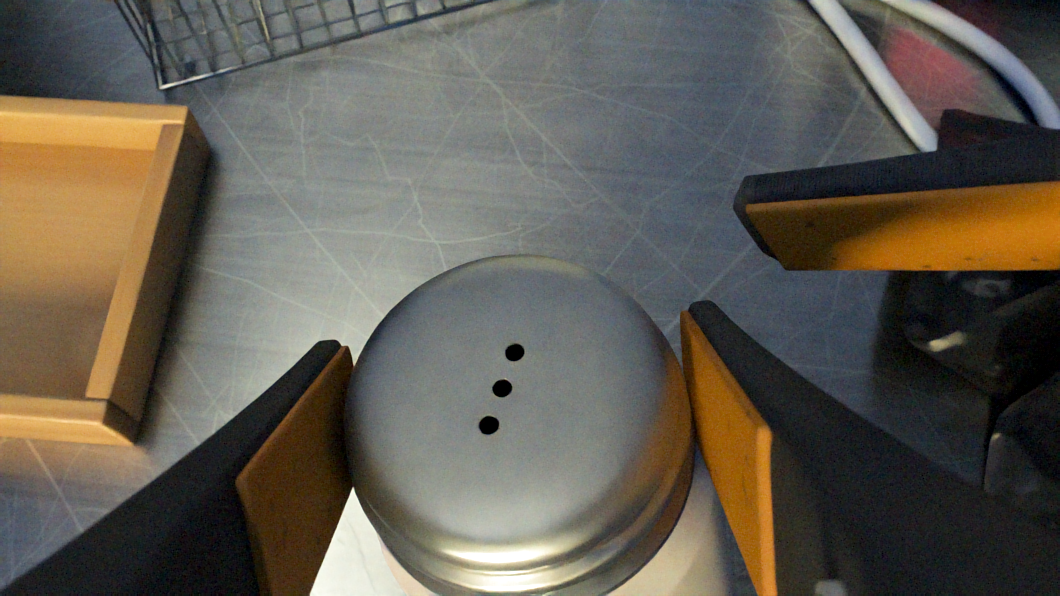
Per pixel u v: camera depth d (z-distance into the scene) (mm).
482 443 97
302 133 304
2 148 296
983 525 54
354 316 277
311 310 278
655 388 98
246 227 290
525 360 101
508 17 320
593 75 310
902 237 101
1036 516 246
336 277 282
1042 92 295
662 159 296
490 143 300
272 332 276
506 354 127
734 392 85
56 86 314
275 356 273
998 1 318
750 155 296
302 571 89
